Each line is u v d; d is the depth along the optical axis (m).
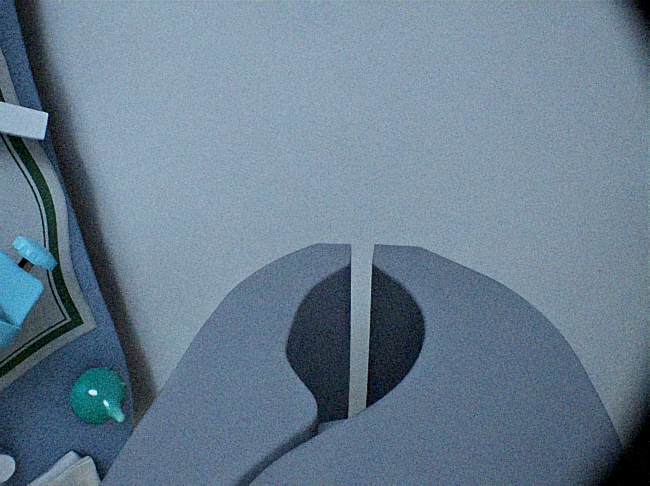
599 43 0.108
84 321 0.397
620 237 0.124
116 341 0.430
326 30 0.172
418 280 0.083
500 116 0.138
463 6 0.132
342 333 0.102
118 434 0.444
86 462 0.397
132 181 0.349
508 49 0.128
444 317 0.066
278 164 0.222
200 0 0.215
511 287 0.158
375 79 0.166
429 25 0.143
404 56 0.154
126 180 0.356
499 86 0.135
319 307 0.087
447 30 0.139
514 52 0.127
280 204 0.233
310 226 0.223
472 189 0.156
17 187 0.332
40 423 0.369
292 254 0.109
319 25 0.174
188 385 0.055
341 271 0.094
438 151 0.159
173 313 0.395
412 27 0.147
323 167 0.202
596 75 0.112
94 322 0.406
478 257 0.164
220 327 0.068
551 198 0.136
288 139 0.211
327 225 0.215
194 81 0.244
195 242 0.315
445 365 0.055
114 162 0.359
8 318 0.296
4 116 0.294
